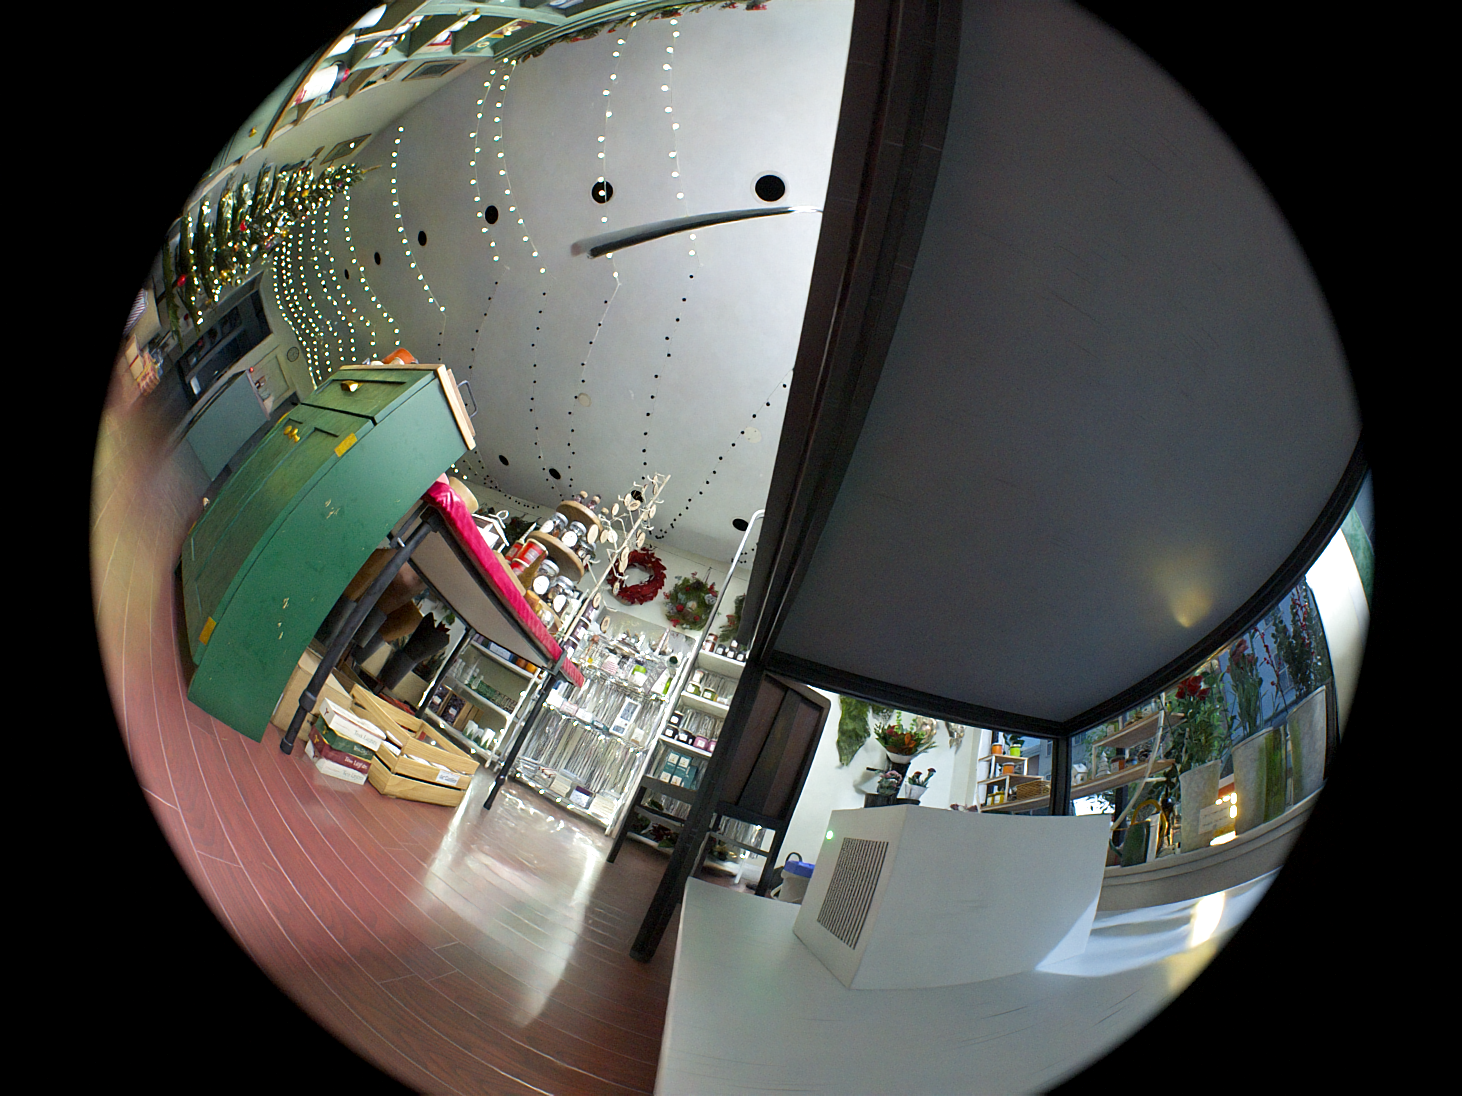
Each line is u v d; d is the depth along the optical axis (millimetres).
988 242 242
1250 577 262
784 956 277
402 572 1392
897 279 272
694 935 295
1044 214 193
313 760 417
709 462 2767
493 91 900
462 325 2414
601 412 2724
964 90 131
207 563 265
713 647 2682
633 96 1015
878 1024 114
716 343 2062
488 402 3016
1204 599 357
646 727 2620
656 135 1195
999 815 306
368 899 199
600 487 3395
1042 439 362
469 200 1556
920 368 369
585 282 1952
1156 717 704
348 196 1251
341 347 3035
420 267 2020
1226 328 127
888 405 416
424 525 727
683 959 219
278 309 2516
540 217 1644
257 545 310
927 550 557
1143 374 241
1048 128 120
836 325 368
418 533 712
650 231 109
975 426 390
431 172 1346
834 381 370
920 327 336
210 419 1045
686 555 3643
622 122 1144
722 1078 53
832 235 288
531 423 3051
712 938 299
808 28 588
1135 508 350
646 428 2712
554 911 547
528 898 550
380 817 463
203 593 227
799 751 1485
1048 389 318
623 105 1060
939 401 388
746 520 3088
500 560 978
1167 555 360
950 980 175
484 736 2093
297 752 384
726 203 1435
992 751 1740
